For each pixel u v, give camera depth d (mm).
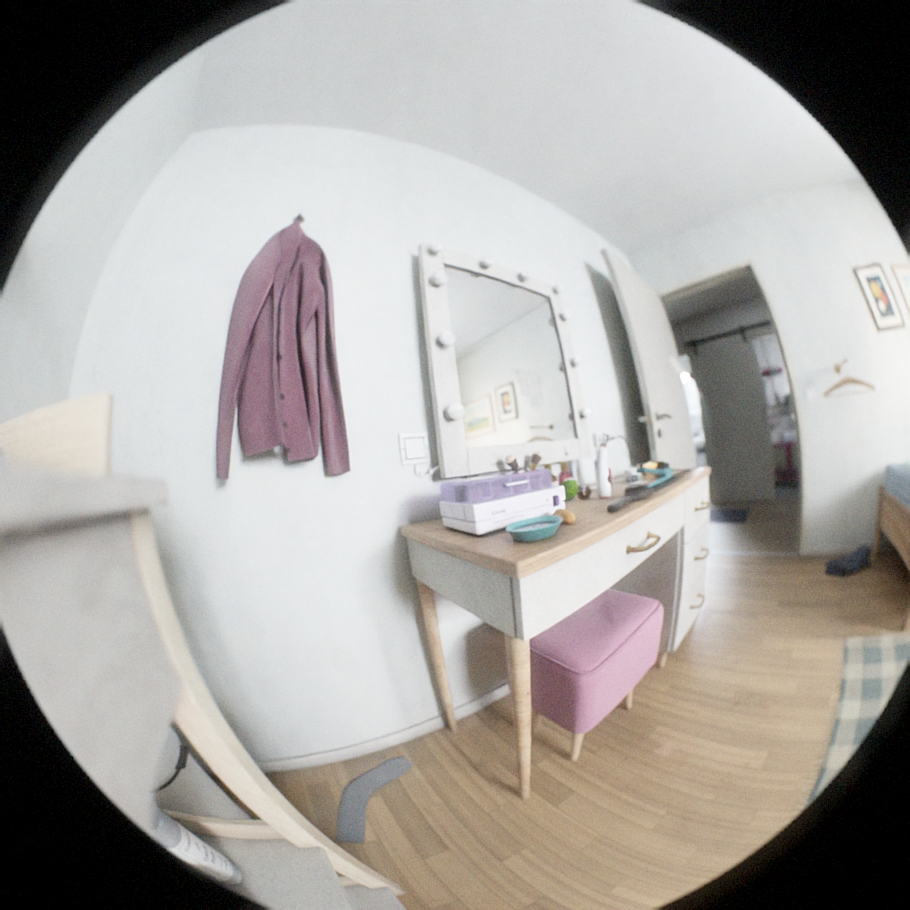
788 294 901
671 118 499
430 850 248
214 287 530
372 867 167
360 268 761
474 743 660
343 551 690
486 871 175
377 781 488
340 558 684
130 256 340
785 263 829
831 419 812
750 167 531
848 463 707
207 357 533
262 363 539
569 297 1302
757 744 237
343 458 686
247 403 521
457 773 534
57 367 196
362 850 220
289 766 464
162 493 141
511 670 420
